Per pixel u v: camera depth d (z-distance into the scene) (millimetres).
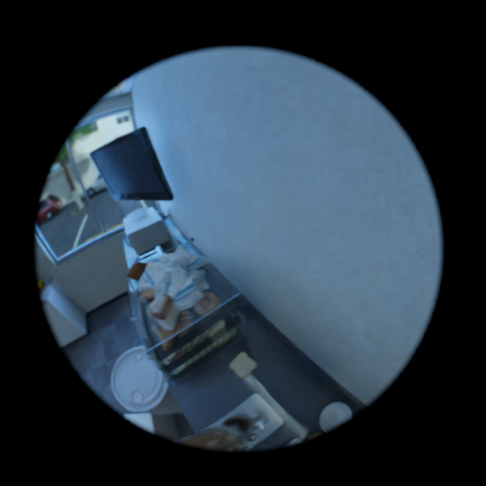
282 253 493
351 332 382
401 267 222
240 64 264
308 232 377
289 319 637
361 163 214
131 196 1132
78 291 1734
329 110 206
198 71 370
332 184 275
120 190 1134
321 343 521
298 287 501
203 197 785
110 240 1806
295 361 712
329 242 340
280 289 593
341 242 314
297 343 673
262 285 697
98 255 1772
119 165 925
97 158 932
